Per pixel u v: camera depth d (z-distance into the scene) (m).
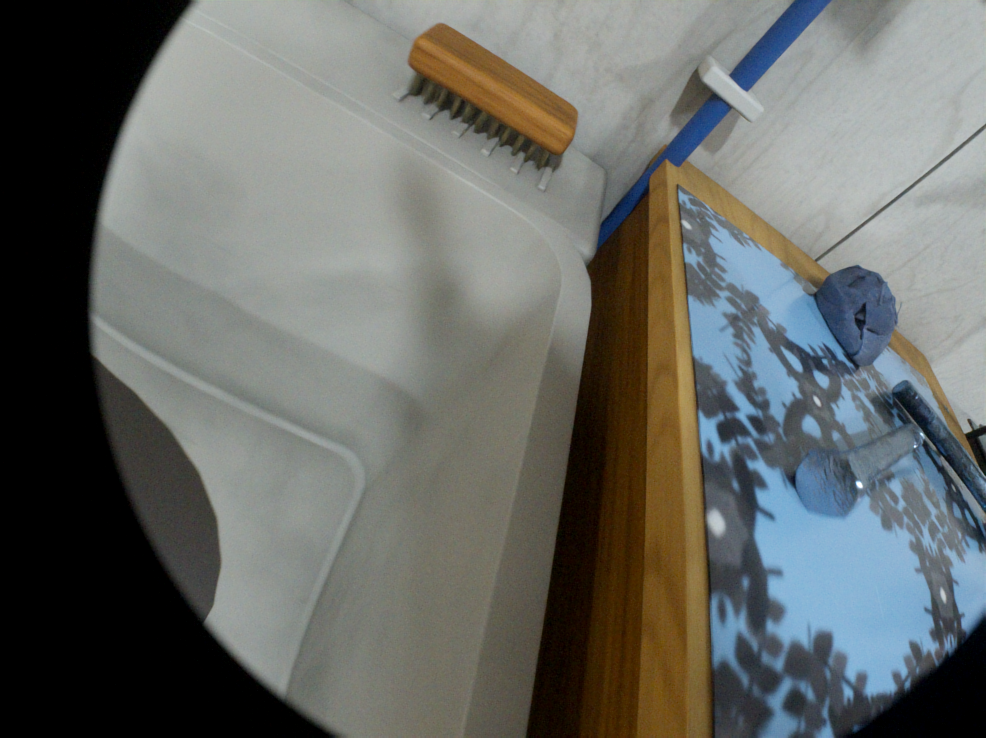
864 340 0.256
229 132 0.203
